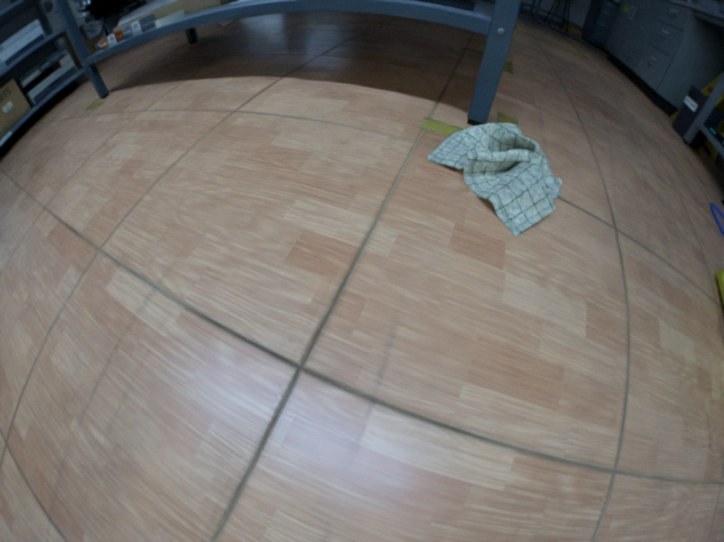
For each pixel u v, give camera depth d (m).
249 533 0.193
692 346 0.245
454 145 0.429
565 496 0.191
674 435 0.189
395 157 0.418
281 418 0.250
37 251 0.368
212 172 0.418
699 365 0.227
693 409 0.197
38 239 0.385
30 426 0.213
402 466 0.226
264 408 0.254
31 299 0.314
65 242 0.371
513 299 0.302
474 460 0.224
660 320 0.274
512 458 0.221
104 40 0.512
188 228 0.362
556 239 0.343
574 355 0.265
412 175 0.398
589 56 1.283
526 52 0.883
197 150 0.455
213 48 0.875
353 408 0.254
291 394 0.261
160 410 0.248
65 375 0.257
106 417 0.238
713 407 0.185
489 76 0.371
